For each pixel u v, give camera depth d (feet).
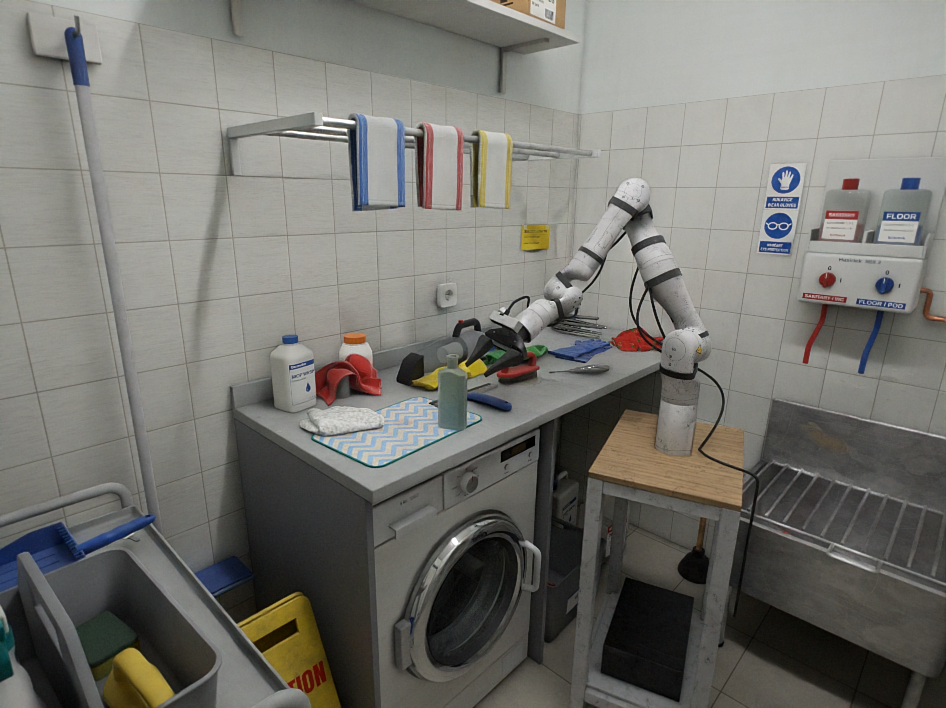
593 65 7.349
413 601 4.180
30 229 3.578
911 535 5.795
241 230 4.570
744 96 6.188
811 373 6.267
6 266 3.528
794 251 6.146
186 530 4.746
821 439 6.273
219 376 4.684
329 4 4.727
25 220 3.550
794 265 6.173
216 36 4.141
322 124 3.505
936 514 5.623
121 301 3.811
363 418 4.338
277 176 4.700
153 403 4.342
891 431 5.800
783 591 5.377
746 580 5.618
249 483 4.865
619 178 7.407
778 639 6.190
